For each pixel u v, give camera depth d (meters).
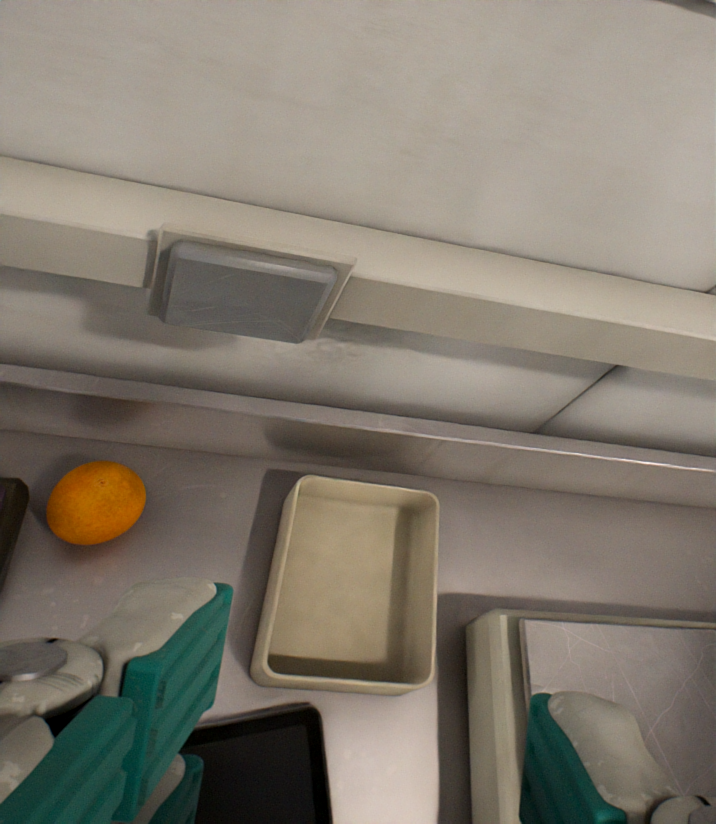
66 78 0.321
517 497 0.639
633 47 0.309
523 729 0.455
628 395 0.571
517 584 0.581
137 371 0.537
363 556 0.557
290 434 0.552
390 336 0.498
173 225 0.333
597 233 0.409
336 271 0.355
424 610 0.513
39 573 0.484
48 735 0.062
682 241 0.415
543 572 0.596
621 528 0.649
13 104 0.332
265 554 0.538
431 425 0.565
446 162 0.363
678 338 0.421
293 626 0.506
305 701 0.478
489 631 0.498
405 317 0.402
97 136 0.348
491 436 0.575
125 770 0.075
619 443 0.646
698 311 0.436
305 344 0.506
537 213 0.395
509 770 0.437
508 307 0.394
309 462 0.597
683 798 0.079
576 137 0.350
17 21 0.297
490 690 0.474
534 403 0.582
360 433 0.551
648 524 0.661
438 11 0.294
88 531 0.466
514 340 0.422
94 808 0.063
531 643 0.481
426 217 0.397
